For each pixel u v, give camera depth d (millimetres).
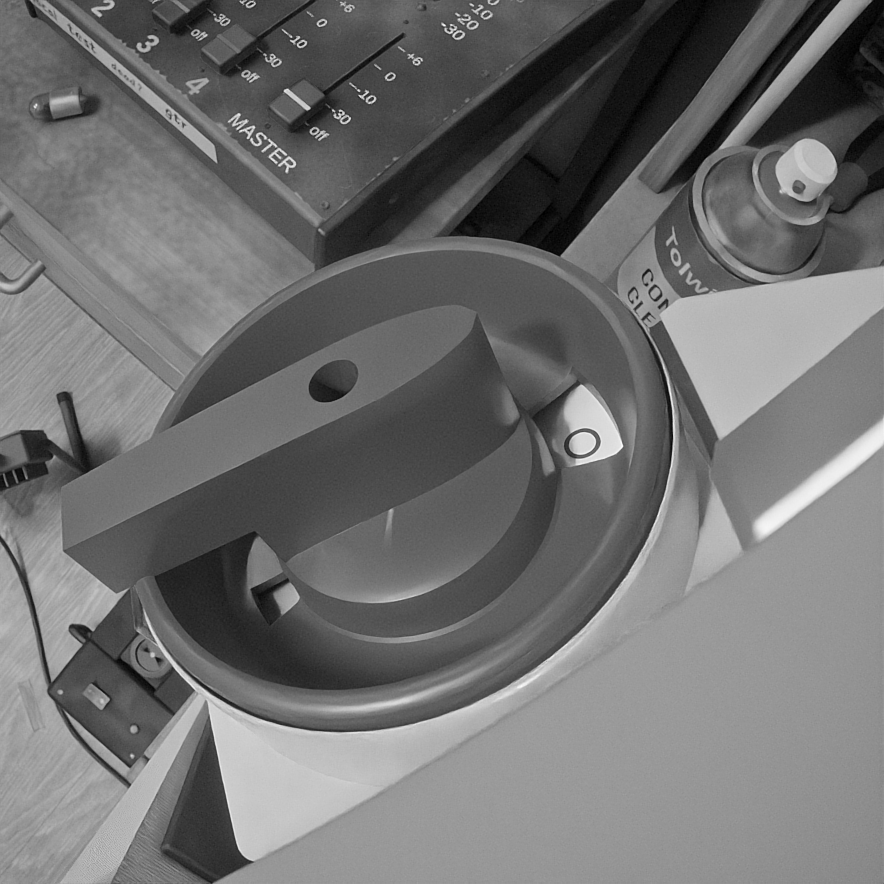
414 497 93
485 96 404
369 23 407
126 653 997
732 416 59
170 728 371
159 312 411
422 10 413
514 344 109
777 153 292
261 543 105
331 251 400
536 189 1130
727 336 70
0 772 1057
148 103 412
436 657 89
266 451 82
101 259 412
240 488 84
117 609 1006
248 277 421
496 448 93
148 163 426
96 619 1125
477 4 419
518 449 93
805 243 297
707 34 775
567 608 73
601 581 74
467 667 73
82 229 414
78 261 464
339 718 74
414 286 110
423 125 398
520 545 89
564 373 104
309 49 399
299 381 85
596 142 972
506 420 92
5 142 418
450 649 89
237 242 424
